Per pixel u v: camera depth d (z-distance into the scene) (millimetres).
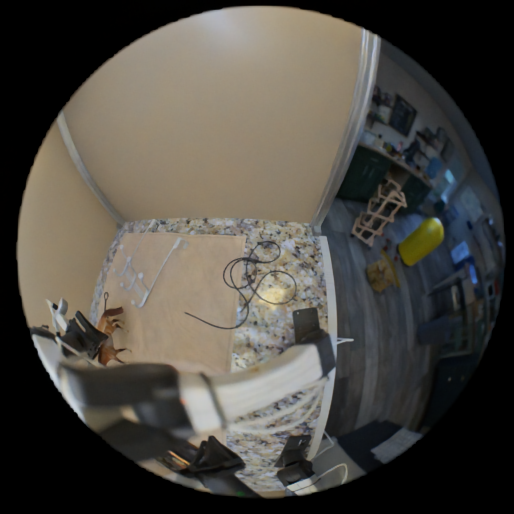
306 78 112
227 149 278
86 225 276
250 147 274
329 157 270
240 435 151
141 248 440
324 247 454
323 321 334
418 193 1153
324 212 404
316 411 194
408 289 1046
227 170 333
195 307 349
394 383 528
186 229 483
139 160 260
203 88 133
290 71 103
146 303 337
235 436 147
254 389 104
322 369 159
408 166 936
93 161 178
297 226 492
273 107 184
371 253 1288
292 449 105
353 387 640
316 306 356
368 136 907
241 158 301
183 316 333
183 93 132
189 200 430
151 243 451
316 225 471
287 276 400
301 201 413
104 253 407
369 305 1012
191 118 194
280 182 360
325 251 446
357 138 186
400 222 1601
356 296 1064
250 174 344
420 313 866
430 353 524
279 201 423
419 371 464
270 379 120
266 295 373
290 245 452
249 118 209
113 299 323
